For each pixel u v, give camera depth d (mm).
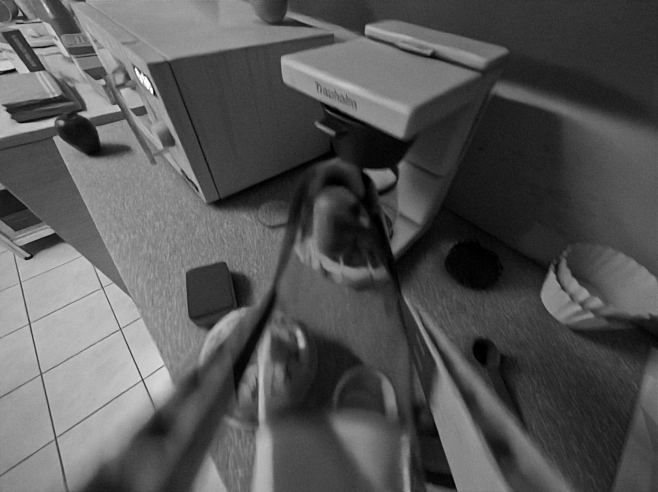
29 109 743
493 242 563
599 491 312
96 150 675
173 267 477
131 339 1270
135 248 499
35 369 1165
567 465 326
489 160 507
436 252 536
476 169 534
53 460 977
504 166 493
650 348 430
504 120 456
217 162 523
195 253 499
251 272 479
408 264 512
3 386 1117
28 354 1202
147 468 54
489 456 60
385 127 260
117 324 1312
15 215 1415
